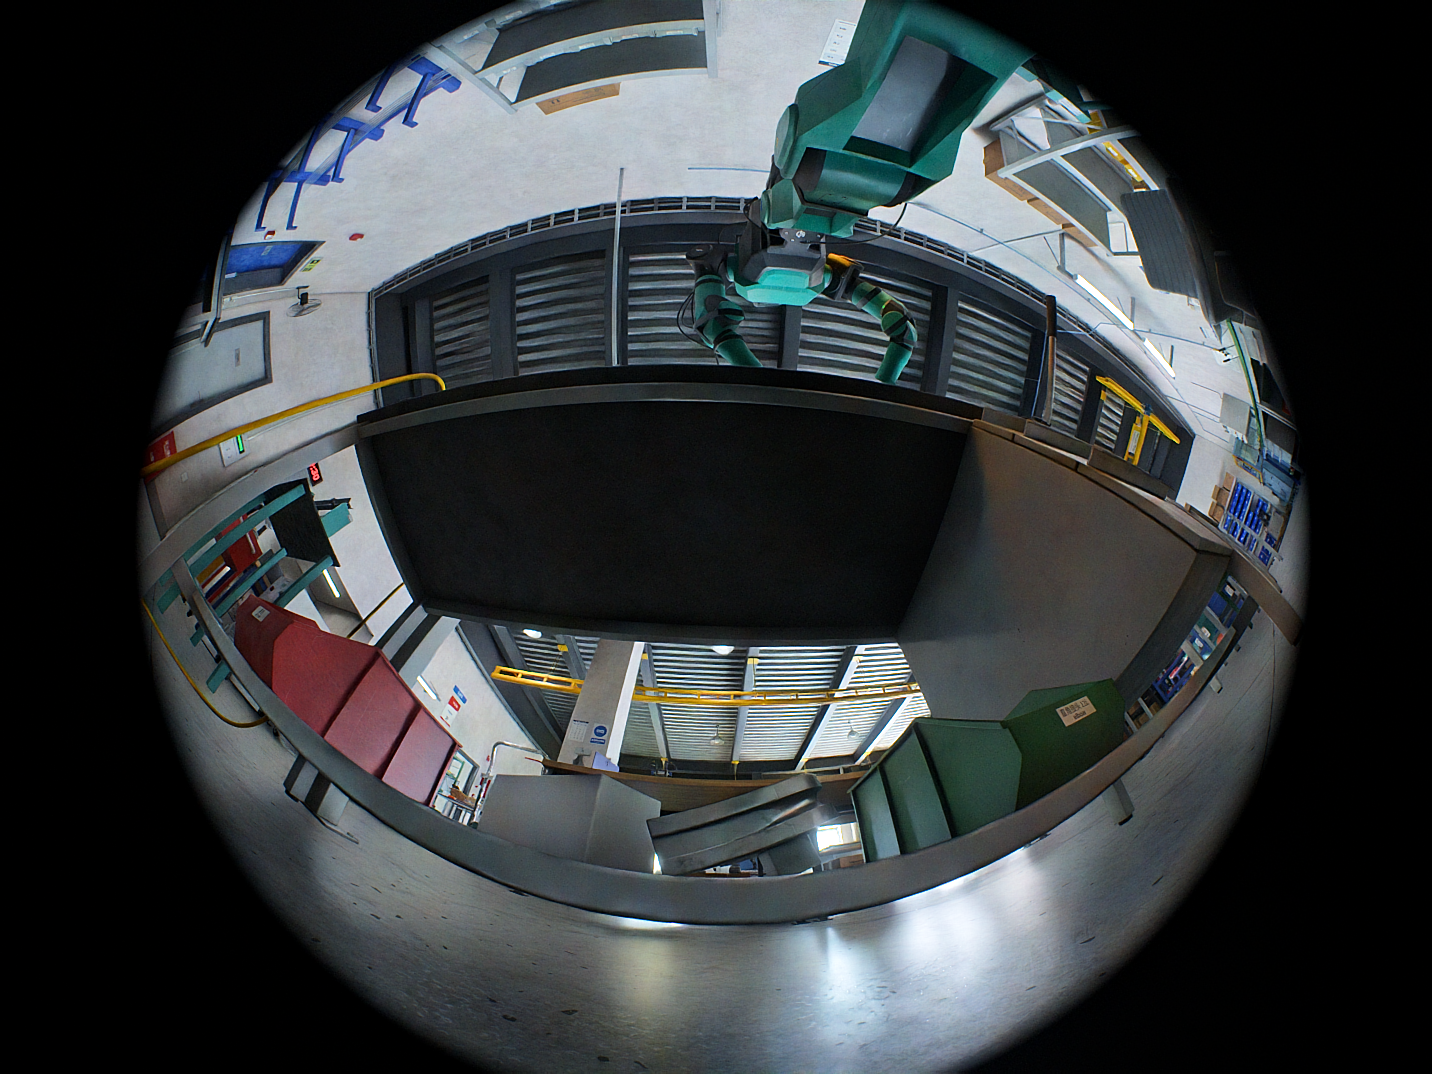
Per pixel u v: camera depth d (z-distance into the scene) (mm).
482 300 3538
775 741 9695
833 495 679
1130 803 220
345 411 2569
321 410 2126
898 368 818
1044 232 1184
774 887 78
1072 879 154
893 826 274
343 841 203
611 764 1905
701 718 8965
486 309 3628
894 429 601
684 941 546
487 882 828
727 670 7668
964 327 3804
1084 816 672
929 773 246
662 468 651
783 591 810
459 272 2906
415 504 678
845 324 3970
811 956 327
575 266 3475
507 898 623
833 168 217
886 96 91
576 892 69
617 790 162
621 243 3034
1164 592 152
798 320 3610
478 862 67
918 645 707
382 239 1261
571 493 677
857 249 3033
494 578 801
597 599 828
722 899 74
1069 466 310
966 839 81
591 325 4017
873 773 365
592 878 76
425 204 1138
